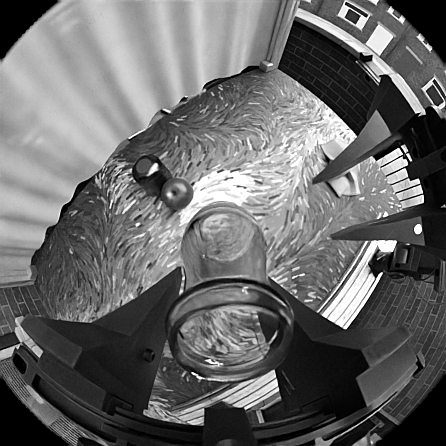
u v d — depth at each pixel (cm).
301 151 42.2
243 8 19.0
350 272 35.9
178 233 37.7
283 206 39.5
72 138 24.8
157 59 25.2
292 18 22.5
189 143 41.2
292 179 40.7
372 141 5.6
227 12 19.9
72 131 23.8
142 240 37.1
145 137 41.2
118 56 18.1
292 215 39.3
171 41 22.8
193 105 43.3
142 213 38.0
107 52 15.1
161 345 6.2
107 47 14.1
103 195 38.3
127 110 32.2
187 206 38.7
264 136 42.3
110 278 35.3
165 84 33.9
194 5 14.3
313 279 37.1
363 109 68.4
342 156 6.9
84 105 22.4
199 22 20.6
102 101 25.2
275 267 37.3
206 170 40.1
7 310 23.1
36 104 11.2
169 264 36.6
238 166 40.6
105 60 16.4
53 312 31.5
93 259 35.7
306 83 88.3
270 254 37.7
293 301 6.4
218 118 42.7
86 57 13.0
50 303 32.0
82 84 17.8
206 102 43.6
